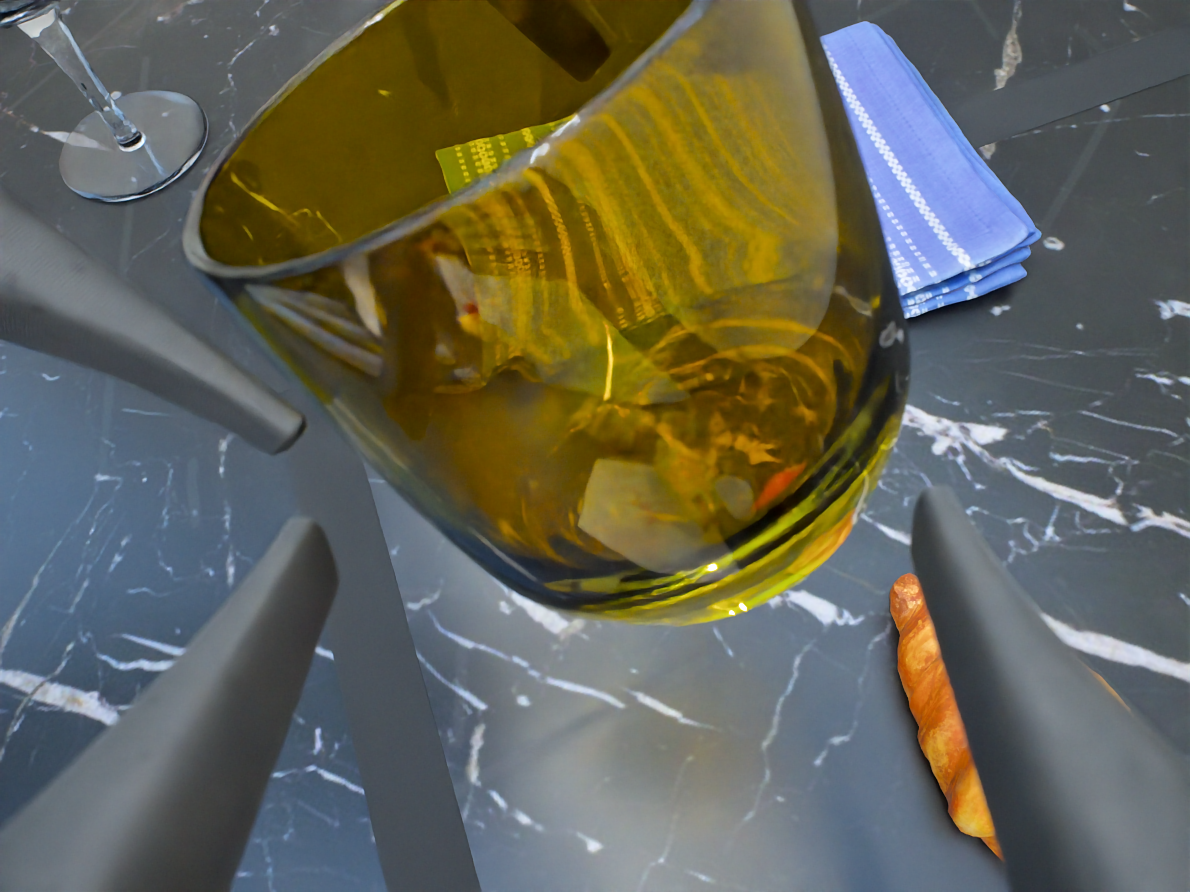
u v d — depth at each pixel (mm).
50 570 367
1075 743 64
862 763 302
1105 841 58
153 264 440
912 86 416
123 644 348
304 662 94
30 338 95
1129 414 352
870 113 421
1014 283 386
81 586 362
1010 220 369
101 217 459
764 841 294
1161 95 427
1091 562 326
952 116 433
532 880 295
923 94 416
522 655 331
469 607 341
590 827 301
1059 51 447
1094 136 419
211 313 422
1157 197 399
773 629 326
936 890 282
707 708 315
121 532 372
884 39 436
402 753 318
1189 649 309
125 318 92
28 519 379
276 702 88
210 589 356
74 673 345
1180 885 55
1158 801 60
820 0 482
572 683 324
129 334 93
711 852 294
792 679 317
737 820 298
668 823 299
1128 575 323
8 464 393
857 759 303
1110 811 60
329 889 300
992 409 359
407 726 322
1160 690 303
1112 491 338
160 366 95
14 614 359
